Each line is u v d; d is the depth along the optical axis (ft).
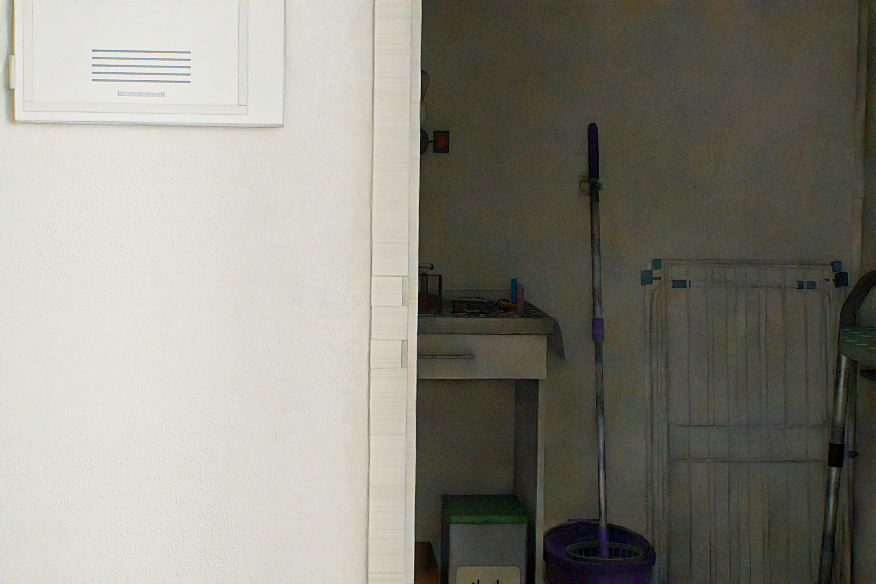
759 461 15.003
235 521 7.205
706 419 15.386
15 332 7.077
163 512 7.179
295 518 7.223
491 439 15.249
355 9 7.087
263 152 7.101
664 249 15.244
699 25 15.121
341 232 7.150
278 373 7.173
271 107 6.791
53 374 7.102
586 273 15.206
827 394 15.230
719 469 15.429
